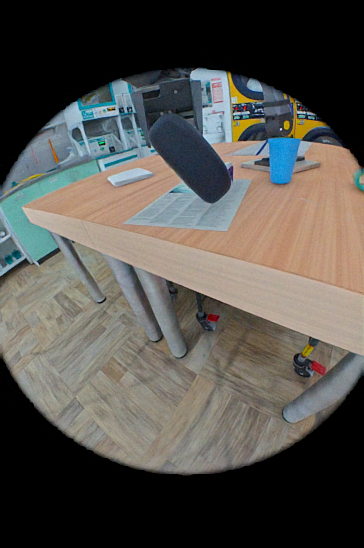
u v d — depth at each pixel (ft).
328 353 2.574
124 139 7.503
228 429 2.089
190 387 2.581
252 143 3.880
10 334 3.778
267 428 2.009
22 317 4.193
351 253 0.629
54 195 2.596
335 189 1.154
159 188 1.693
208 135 7.940
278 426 1.996
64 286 4.939
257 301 0.785
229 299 0.894
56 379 2.868
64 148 6.775
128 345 3.267
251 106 6.299
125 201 1.538
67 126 6.350
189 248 0.832
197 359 2.899
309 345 1.979
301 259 0.648
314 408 1.381
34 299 4.691
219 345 3.027
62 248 3.144
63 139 6.590
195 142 0.830
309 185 1.256
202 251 0.794
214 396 2.437
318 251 0.668
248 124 6.859
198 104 0.831
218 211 1.074
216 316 2.943
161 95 0.855
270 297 0.726
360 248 0.642
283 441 1.828
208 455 1.879
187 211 1.143
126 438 2.125
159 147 0.853
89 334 3.564
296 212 0.939
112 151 8.020
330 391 1.126
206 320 3.013
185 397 2.481
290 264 0.637
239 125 7.078
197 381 2.634
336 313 0.580
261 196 1.177
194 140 0.825
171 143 0.838
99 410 2.441
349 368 0.931
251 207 1.059
